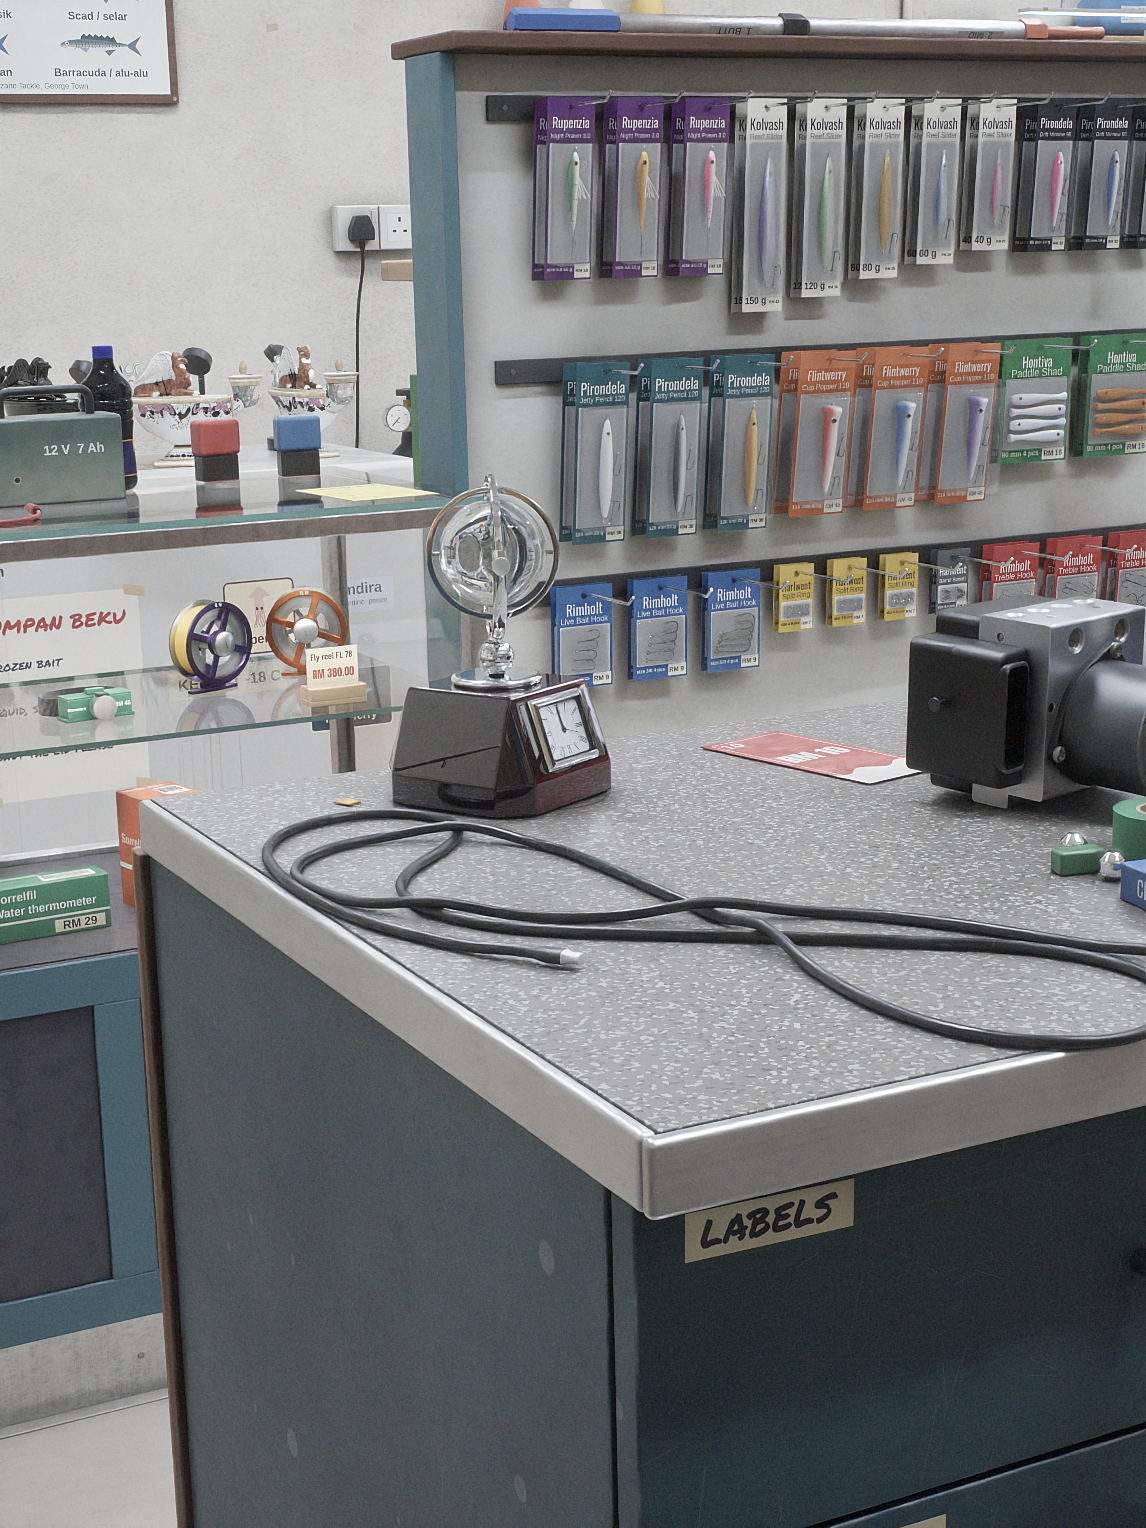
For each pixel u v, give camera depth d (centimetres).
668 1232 85.2
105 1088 249.9
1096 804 126.7
